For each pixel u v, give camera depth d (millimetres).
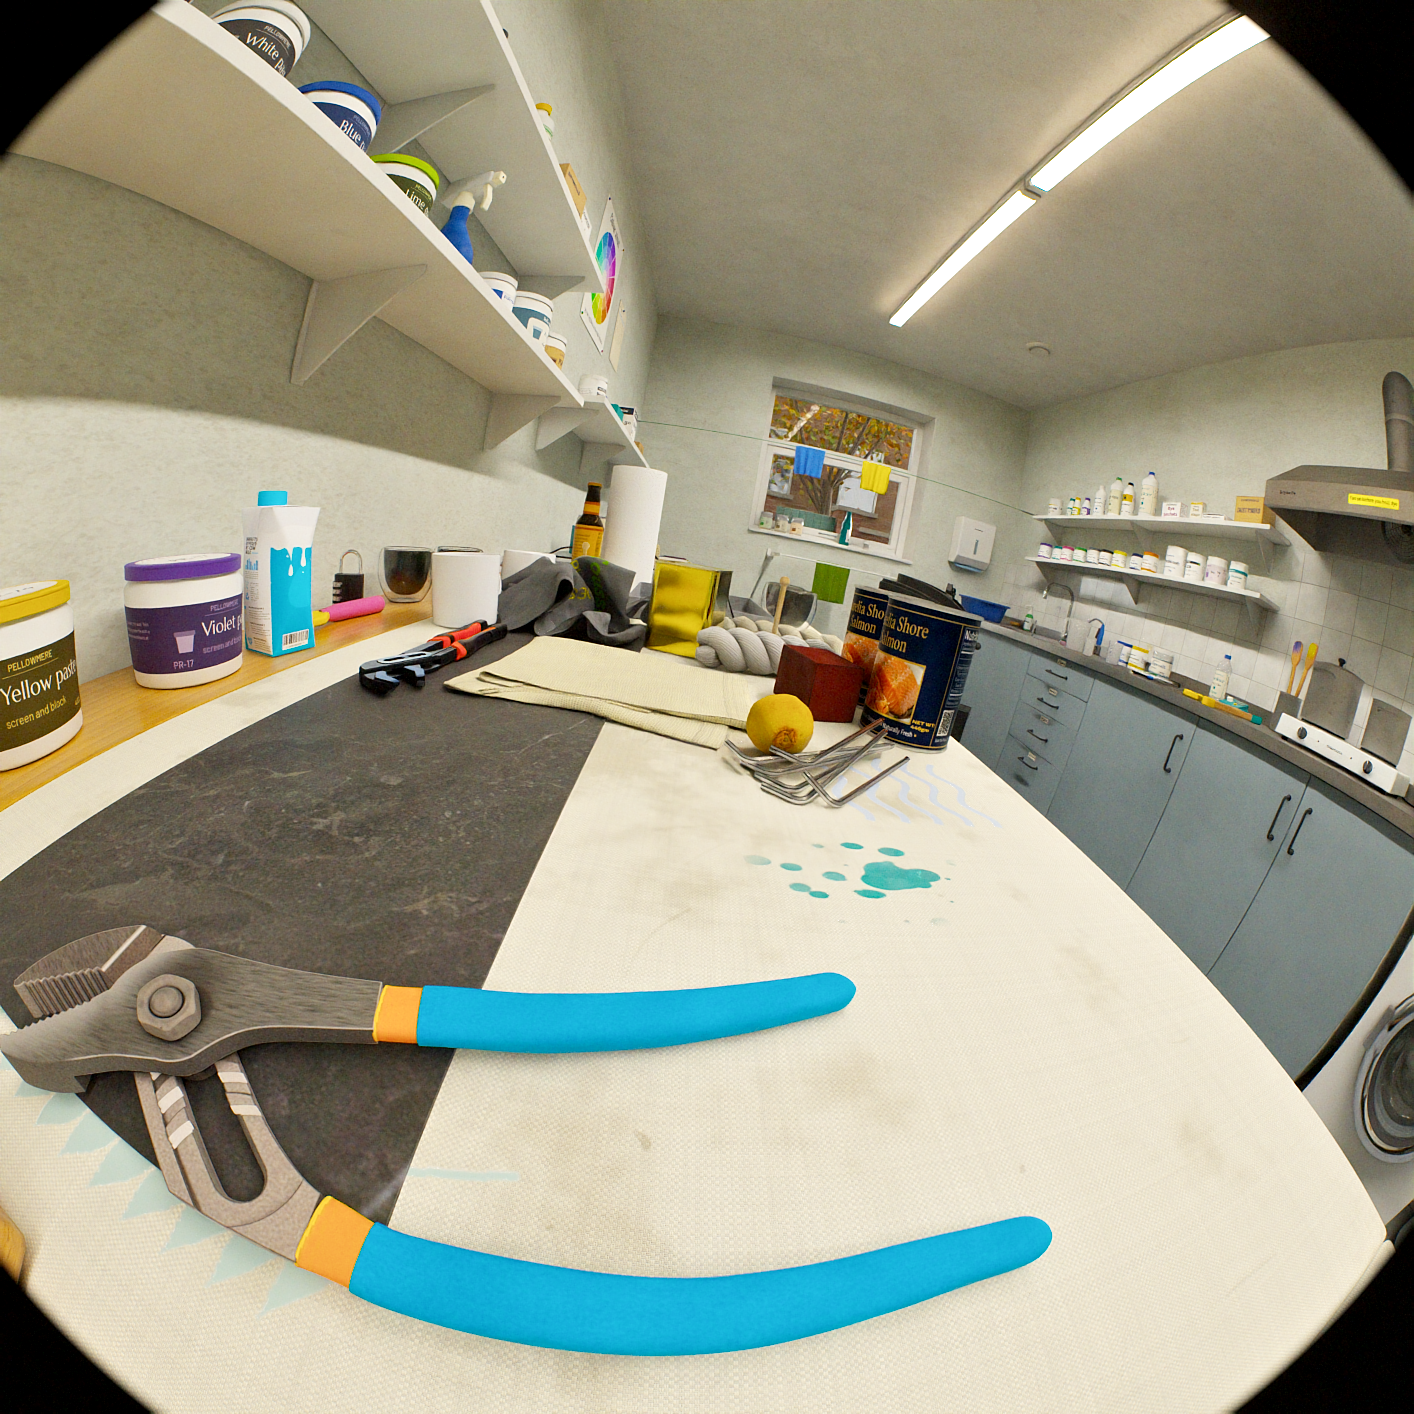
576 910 177
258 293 302
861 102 813
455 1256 54
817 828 264
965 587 3467
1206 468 1526
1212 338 1159
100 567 238
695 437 3182
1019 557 3242
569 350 1387
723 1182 89
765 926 185
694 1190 86
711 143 1161
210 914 119
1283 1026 611
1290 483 822
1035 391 2652
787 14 493
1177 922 1155
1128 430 2049
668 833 238
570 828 228
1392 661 635
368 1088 90
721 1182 89
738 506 3327
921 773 362
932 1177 89
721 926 182
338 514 586
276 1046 89
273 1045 89
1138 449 1991
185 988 73
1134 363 1746
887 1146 99
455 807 221
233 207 184
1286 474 876
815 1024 141
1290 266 467
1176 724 1332
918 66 585
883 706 415
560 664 445
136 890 110
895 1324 51
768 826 259
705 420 3144
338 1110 81
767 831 254
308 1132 72
